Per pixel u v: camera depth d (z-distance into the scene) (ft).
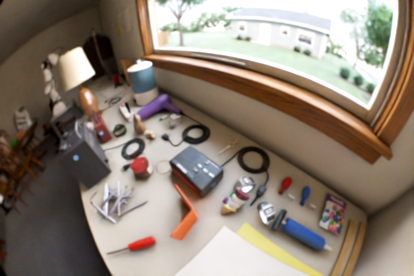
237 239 1.061
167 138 2.009
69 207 2.942
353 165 1.019
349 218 0.954
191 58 2.181
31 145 4.439
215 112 2.390
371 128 0.782
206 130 2.177
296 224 0.992
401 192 0.458
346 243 0.737
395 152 0.537
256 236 1.069
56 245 1.662
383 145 0.613
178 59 2.193
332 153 1.200
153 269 0.820
